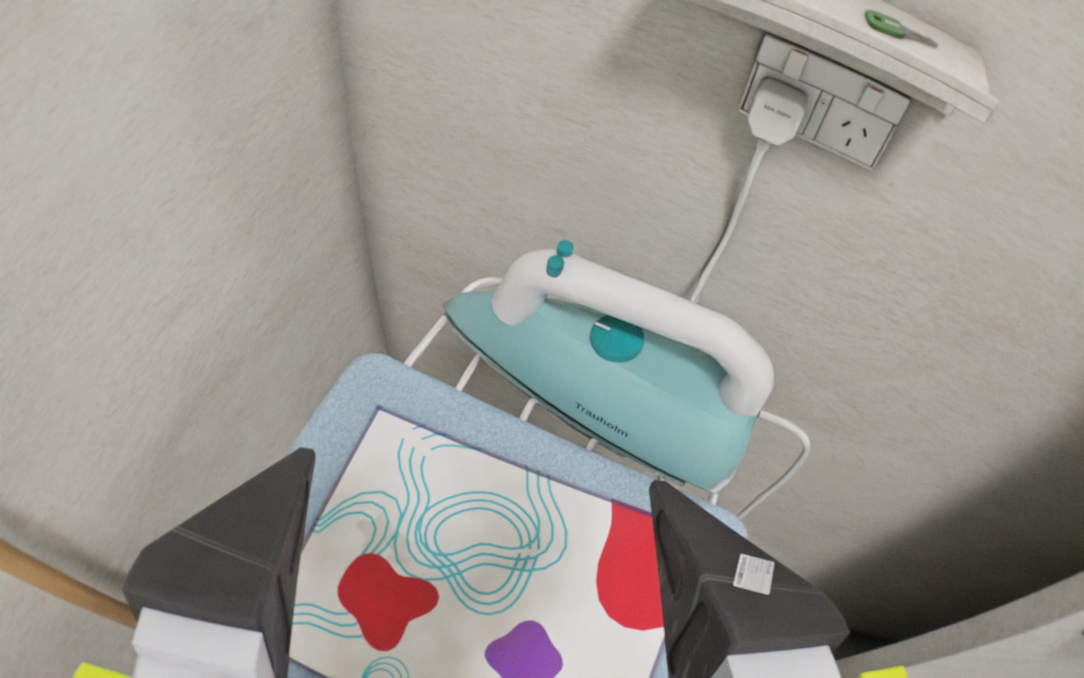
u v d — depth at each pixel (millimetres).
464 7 537
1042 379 556
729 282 666
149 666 87
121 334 499
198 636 92
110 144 404
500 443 529
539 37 534
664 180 602
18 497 414
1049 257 459
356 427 522
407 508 489
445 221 788
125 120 408
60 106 340
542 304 535
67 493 479
